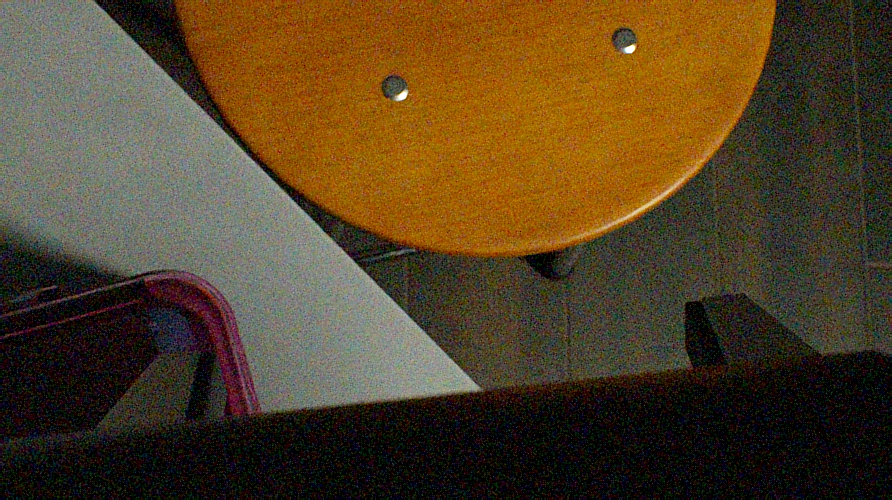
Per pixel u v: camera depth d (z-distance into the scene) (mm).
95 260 340
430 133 651
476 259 1174
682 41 677
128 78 349
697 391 69
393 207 641
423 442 66
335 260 349
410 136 649
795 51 1251
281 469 65
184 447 69
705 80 675
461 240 643
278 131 639
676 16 679
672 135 668
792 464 61
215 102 637
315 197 636
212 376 146
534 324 1172
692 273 1200
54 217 340
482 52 663
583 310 1180
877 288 1223
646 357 1181
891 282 1226
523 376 1163
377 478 63
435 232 641
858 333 1214
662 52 675
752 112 1235
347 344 346
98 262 340
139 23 1166
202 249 344
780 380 69
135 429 74
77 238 340
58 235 340
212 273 344
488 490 62
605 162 660
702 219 1210
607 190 658
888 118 1253
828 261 1221
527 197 652
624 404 68
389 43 656
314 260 348
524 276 1178
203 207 346
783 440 63
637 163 662
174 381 145
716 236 1210
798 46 1252
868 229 1232
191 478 65
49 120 344
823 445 62
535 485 62
